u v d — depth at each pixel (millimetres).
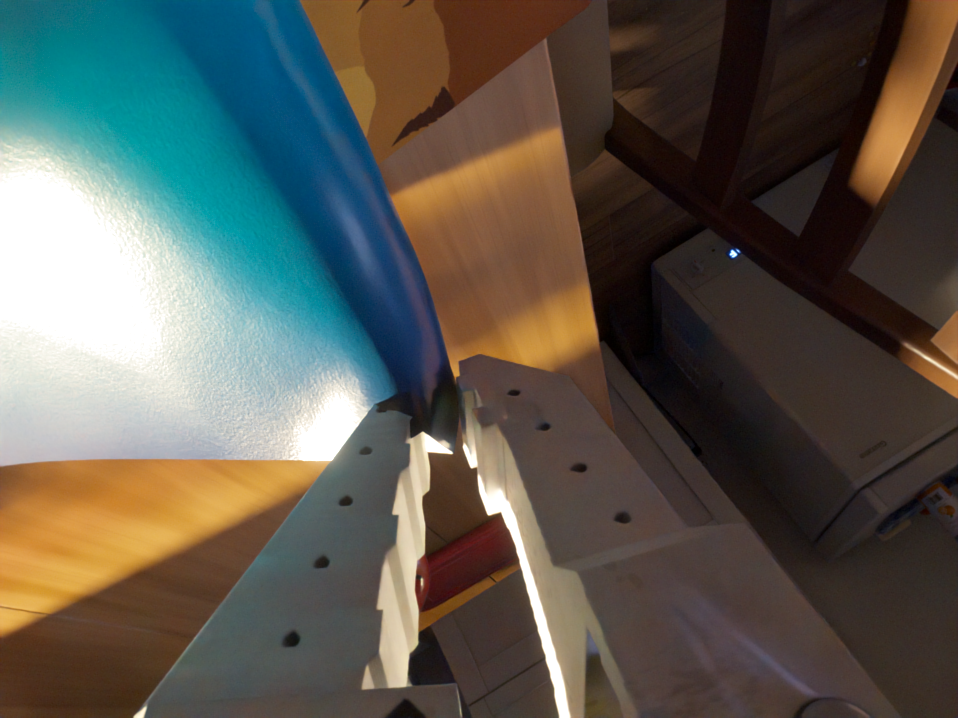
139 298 107
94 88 88
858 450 1484
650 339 2274
